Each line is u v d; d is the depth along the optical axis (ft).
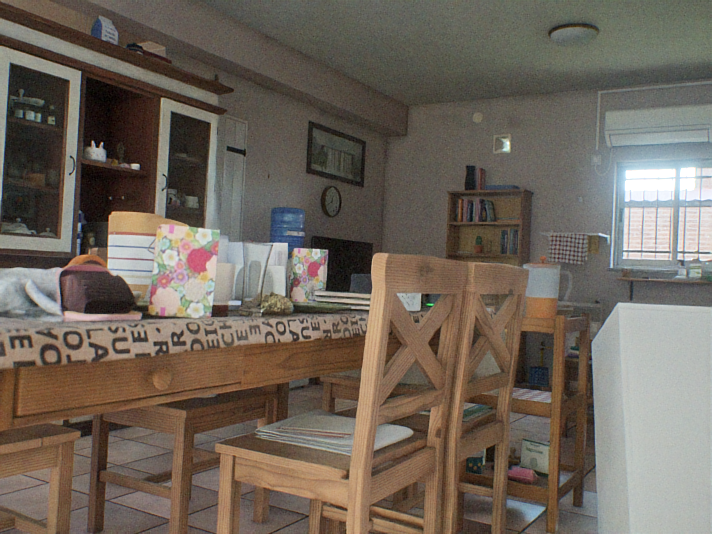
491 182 21.373
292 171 18.945
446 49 17.127
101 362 3.754
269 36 16.783
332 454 5.444
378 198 22.950
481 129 21.620
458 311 6.170
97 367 3.734
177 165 14.574
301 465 5.219
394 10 14.785
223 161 16.580
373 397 4.986
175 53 15.245
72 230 11.583
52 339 3.255
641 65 17.633
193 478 9.611
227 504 5.582
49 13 15.445
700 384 5.506
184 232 4.322
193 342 4.008
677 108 18.167
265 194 17.997
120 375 3.864
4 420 3.323
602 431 6.212
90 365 3.695
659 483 5.254
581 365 9.220
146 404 4.062
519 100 21.039
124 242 6.122
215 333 4.181
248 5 14.898
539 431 13.767
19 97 12.117
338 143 20.783
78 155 11.641
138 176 13.213
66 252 11.498
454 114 22.109
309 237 19.704
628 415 5.468
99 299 3.914
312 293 5.895
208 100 14.176
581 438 9.177
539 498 8.244
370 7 14.683
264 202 17.971
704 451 5.309
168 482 9.379
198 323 4.096
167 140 13.200
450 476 6.342
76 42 11.482
